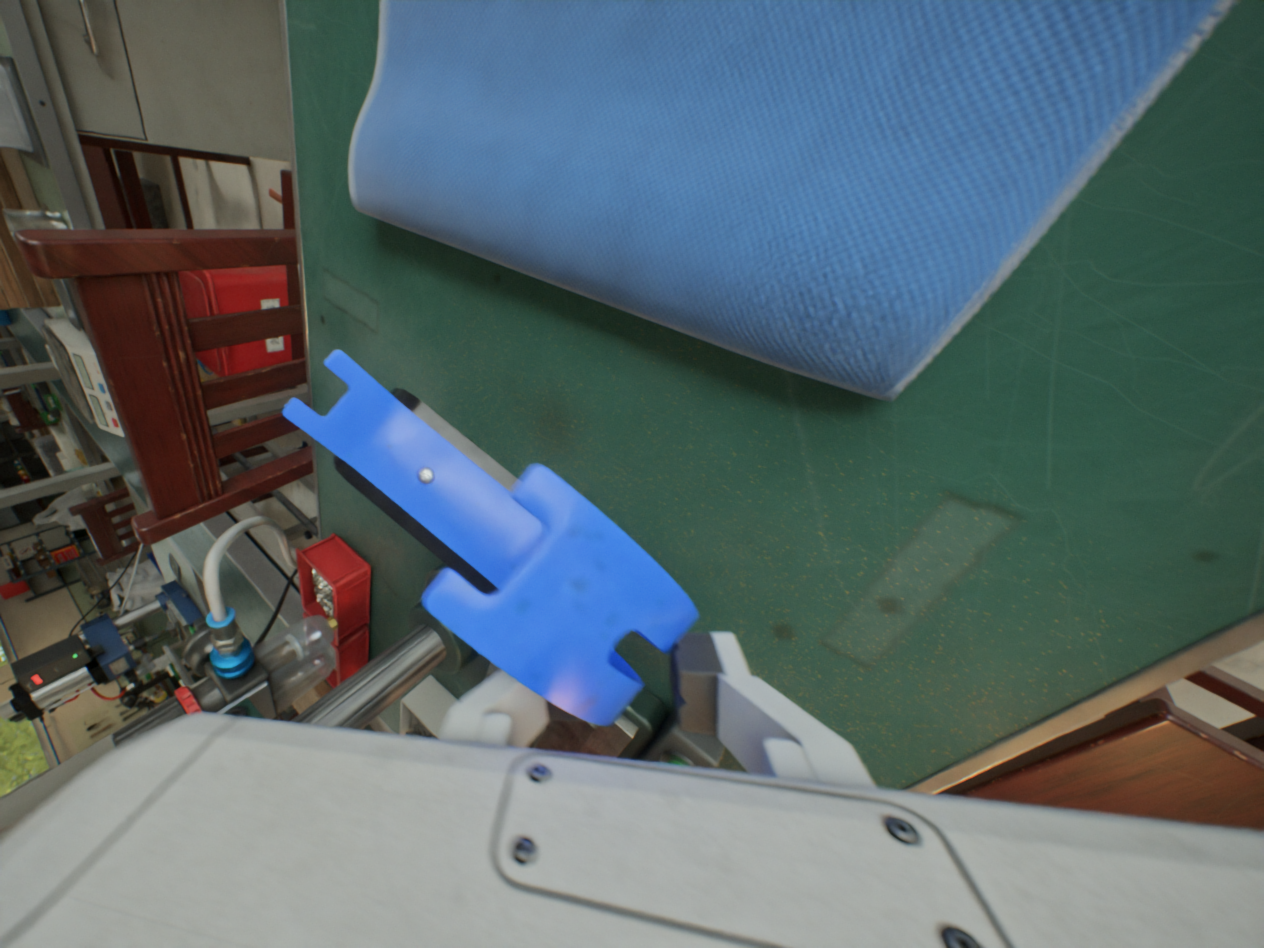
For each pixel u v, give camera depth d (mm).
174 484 623
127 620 1745
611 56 204
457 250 308
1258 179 123
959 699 214
